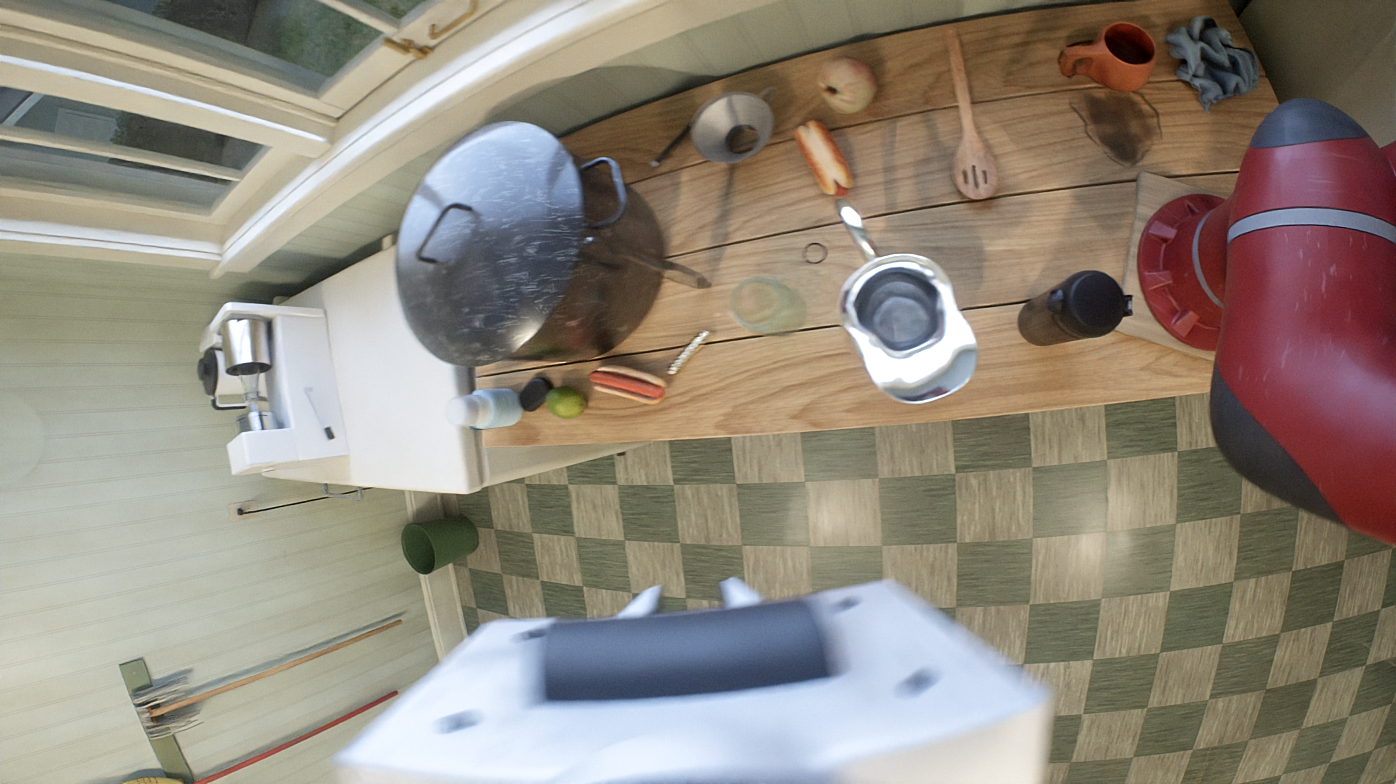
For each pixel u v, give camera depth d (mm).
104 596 1000
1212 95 377
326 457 1156
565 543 1990
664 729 85
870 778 67
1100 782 1027
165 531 1239
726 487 1672
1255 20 342
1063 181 513
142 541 1160
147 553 1166
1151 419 1066
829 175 625
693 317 760
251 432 993
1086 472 1158
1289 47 302
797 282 687
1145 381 476
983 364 576
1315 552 759
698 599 1725
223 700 1247
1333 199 137
